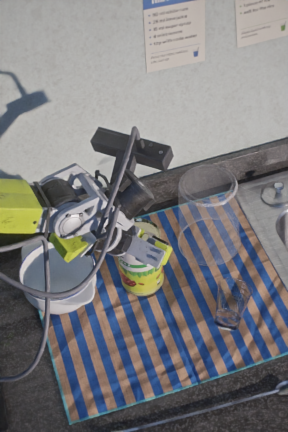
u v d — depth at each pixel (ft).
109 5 3.670
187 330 3.934
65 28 3.683
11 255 4.421
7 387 3.777
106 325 4.001
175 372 3.758
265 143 4.649
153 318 4.008
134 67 3.973
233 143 4.567
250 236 4.361
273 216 4.454
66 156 4.240
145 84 4.071
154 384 3.719
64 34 3.705
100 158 4.327
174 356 3.827
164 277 4.201
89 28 3.726
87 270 4.180
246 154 4.576
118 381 3.748
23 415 3.653
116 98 4.075
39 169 4.242
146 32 3.842
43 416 3.642
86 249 3.341
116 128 4.215
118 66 3.937
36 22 3.609
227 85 4.247
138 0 3.701
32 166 4.212
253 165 4.653
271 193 4.554
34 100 3.918
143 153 3.500
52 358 3.878
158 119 4.264
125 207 3.359
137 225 4.009
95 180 3.431
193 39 3.959
